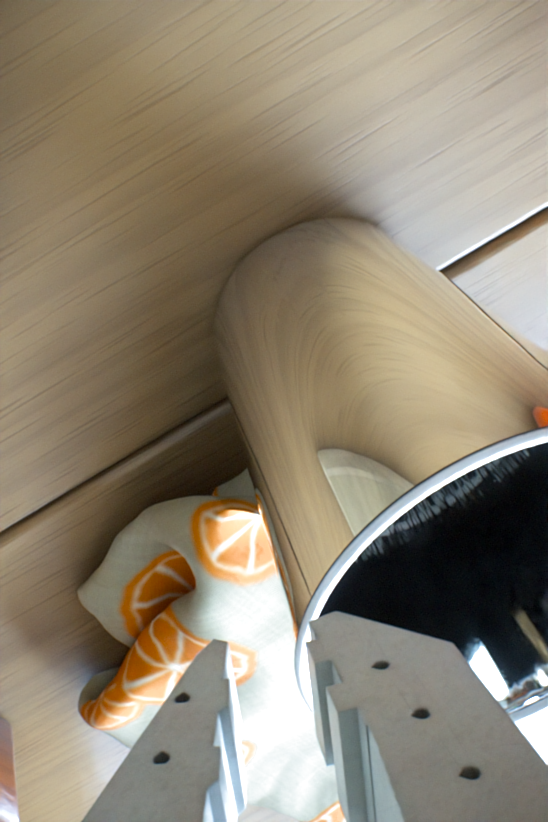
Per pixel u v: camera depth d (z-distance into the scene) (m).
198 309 0.210
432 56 0.189
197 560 0.210
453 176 0.209
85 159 0.181
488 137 0.205
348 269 0.178
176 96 0.178
